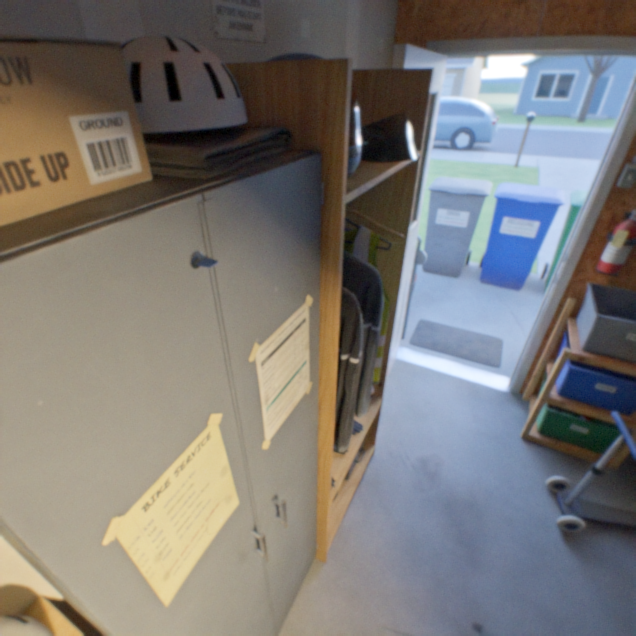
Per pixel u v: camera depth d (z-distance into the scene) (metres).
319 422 1.197
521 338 3.254
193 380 0.548
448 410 2.559
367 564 1.751
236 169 0.574
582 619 1.556
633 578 1.679
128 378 0.436
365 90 1.244
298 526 1.292
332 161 0.731
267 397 0.785
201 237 0.483
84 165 0.423
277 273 0.687
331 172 0.744
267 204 0.597
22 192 0.369
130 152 0.476
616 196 1.846
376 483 2.104
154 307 0.443
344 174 0.739
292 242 0.706
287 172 0.624
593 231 1.967
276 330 0.745
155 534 0.561
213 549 0.753
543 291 3.965
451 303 3.770
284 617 1.472
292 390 0.901
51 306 0.333
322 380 1.084
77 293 0.352
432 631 1.534
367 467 2.192
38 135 0.371
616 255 1.881
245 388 0.695
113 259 0.377
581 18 1.583
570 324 2.143
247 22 0.995
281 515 1.090
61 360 0.355
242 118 0.639
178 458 0.564
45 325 0.333
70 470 0.398
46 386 0.349
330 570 1.732
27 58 0.346
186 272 0.475
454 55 1.867
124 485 0.477
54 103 0.378
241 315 0.617
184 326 0.500
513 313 3.600
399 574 1.714
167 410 0.514
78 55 0.389
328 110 0.684
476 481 2.106
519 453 2.258
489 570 1.723
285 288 0.731
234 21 0.954
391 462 2.219
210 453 0.642
